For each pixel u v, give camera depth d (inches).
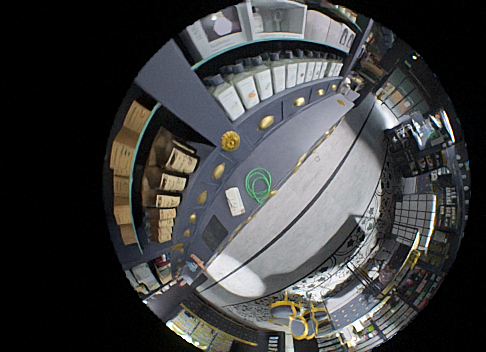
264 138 18.94
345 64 8.33
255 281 41.50
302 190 49.01
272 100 10.94
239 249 44.84
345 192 48.96
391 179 50.27
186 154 6.86
